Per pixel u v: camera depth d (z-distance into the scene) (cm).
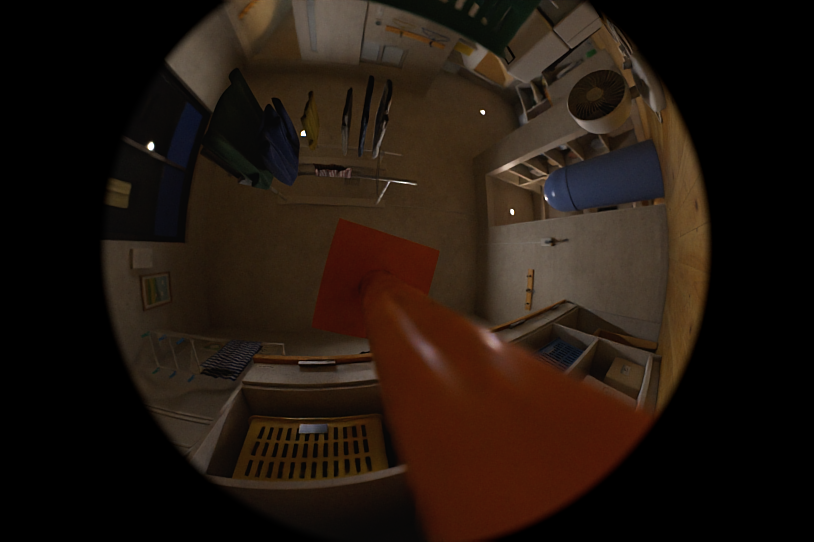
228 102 38.8
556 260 140.8
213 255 146.0
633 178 61.9
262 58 130.3
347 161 199.5
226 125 42.3
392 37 138.4
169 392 42.6
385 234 65.0
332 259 58.7
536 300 160.2
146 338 54.8
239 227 159.2
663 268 51.4
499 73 323.6
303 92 179.1
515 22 15.2
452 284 250.7
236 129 48.6
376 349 19.5
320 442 30.4
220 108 35.9
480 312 250.0
